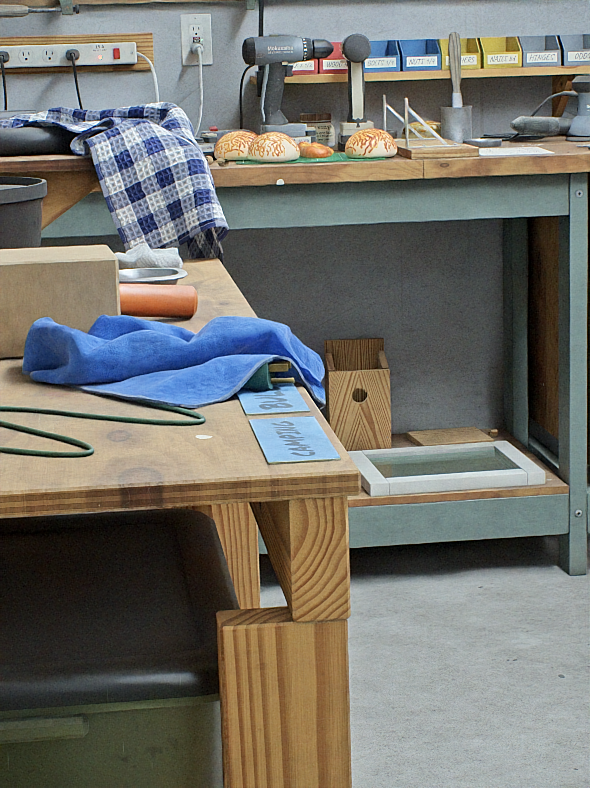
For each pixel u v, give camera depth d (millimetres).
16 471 1183
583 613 3463
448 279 4165
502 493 3649
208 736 1276
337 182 3477
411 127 3788
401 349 4184
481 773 2729
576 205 3542
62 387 1470
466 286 4173
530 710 2976
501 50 4051
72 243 4036
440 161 3459
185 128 2408
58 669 1244
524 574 3724
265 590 3671
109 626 1351
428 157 3474
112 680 1236
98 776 1270
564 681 3104
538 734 2874
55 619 1371
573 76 3974
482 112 4095
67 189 2328
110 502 1140
